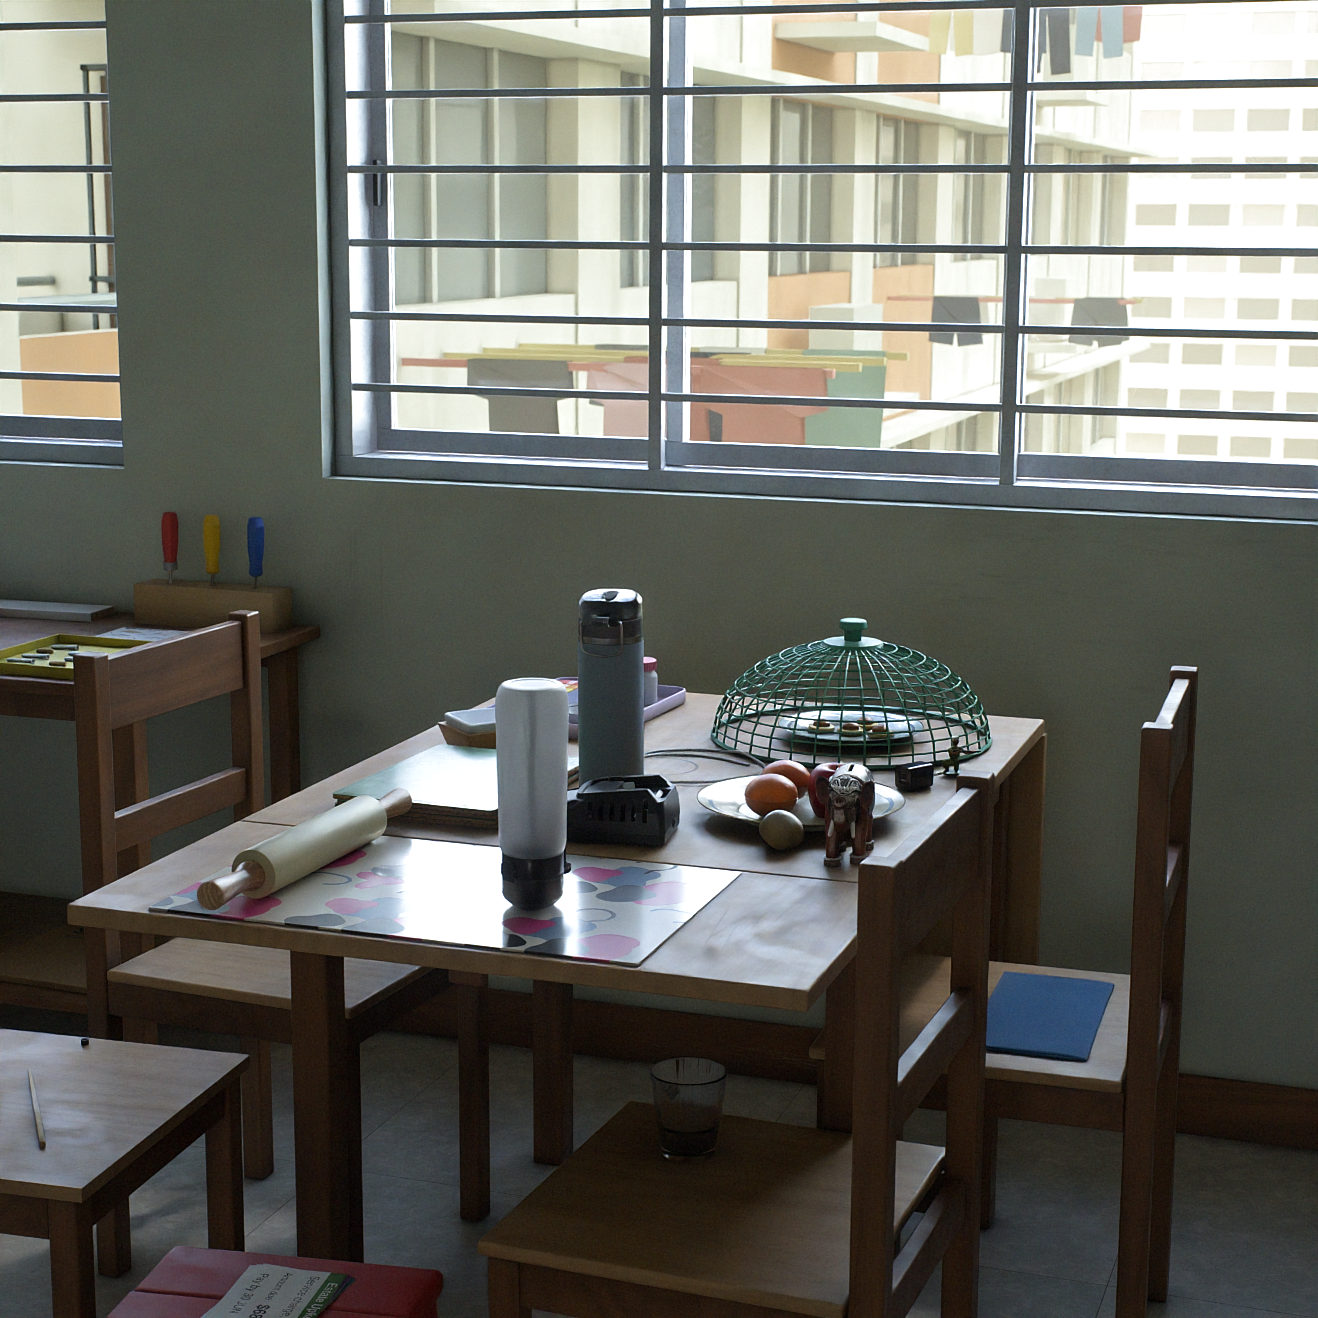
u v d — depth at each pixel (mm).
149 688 3200
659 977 2207
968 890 2458
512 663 4022
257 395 4093
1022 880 3390
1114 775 3709
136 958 3190
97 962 3149
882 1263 2167
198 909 2390
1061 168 3624
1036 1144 3717
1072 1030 2917
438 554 4032
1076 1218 3444
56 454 4308
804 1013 3957
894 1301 2254
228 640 3370
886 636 3793
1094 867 3746
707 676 3908
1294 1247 3353
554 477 3990
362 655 4115
